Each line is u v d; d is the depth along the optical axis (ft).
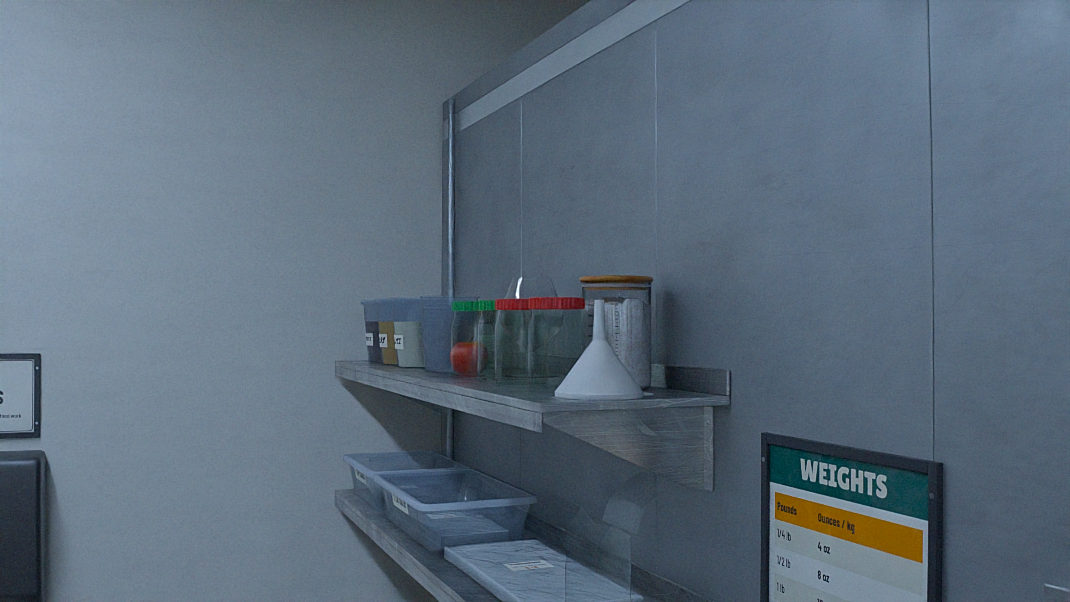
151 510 7.090
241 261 7.384
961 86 2.954
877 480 3.257
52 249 6.870
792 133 3.734
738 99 4.074
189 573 7.182
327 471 7.601
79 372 6.923
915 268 3.130
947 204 3.005
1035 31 2.699
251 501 7.371
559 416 4.004
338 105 7.698
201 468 7.236
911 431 3.136
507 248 6.577
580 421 4.040
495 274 6.789
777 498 3.769
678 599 4.431
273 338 7.464
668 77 4.614
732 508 4.078
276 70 7.514
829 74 3.533
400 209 7.877
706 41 4.307
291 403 7.506
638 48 4.894
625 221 5.005
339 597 7.613
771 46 3.862
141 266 7.103
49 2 6.888
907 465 3.108
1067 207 2.602
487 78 7.000
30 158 6.824
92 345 6.961
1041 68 2.681
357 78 7.761
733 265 4.098
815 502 3.556
